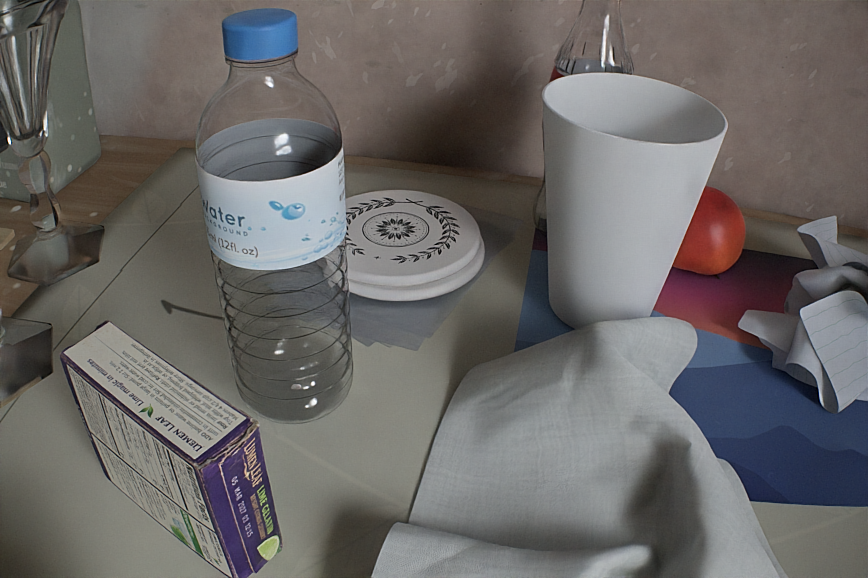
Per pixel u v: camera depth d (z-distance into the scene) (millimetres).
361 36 505
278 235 253
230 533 230
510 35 485
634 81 363
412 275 385
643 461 277
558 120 311
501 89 509
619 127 375
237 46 227
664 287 413
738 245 403
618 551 232
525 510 280
